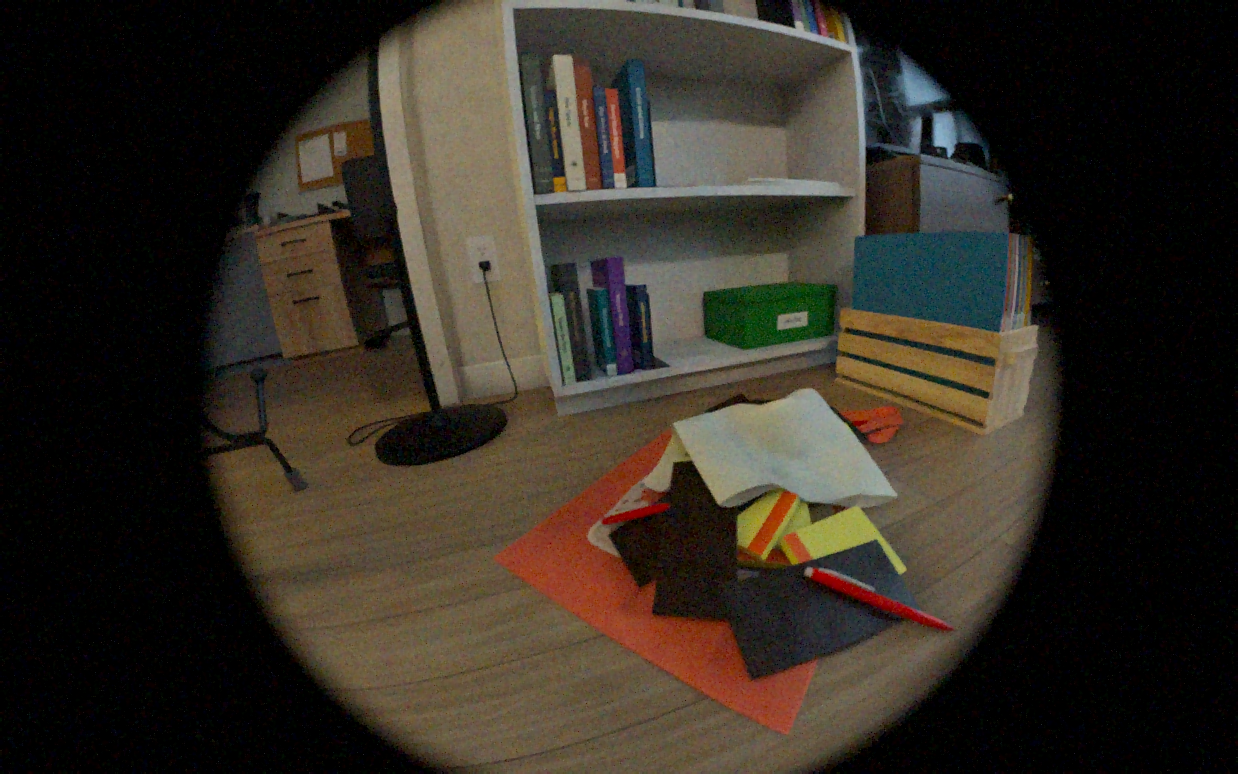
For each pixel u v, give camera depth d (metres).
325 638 0.309
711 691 0.256
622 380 0.777
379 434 0.808
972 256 0.530
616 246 0.953
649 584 0.361
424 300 0.877
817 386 0.838
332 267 1.776
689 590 0.321
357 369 1.544
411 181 0.795
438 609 0.350
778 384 0.874
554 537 0.441
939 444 0.544
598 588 0.362
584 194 0.668
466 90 0.782
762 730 0.225
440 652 0.303
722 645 0.288
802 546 0.337
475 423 0.759
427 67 0.740
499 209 0.882
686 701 0.253
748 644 0.270
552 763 0.216
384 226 1.719
